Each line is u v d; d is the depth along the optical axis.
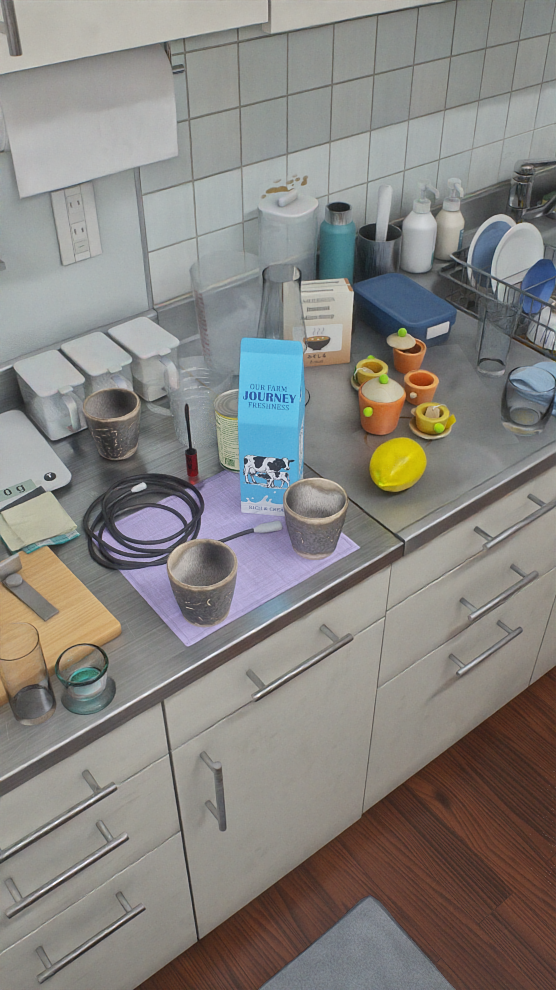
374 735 1.564
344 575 1.172
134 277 1.497
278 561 1.190
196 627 1.102
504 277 1.762
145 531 1.235
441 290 1.833
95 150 1.066
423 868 1.737
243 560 1.192
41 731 0.989
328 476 1.327
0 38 0.833
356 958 1.604
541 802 1.843
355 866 1.741
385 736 1.598
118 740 1.072
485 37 1.708
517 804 1.840
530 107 1.900
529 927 1.647
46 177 1.045
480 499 1.294
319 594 1.151
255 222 1.596
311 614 1.200
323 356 1.547
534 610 1.735
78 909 1.228
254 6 0.981
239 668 1.158
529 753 1.933
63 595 1.124
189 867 1.375
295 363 1.126
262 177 1.553
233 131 1.465
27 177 1.030
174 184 1.448
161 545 1.214
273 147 1.533
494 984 1.571
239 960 1.605
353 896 1.695
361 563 1.188
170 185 1.444
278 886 1.710
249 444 1.179
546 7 1.769
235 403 1.298
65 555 1.202
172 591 1.149
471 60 1.717
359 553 1.203
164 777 1.185
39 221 1.336
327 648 1.199
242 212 1.568
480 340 1.622
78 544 1.218
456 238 1.831
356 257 1.732
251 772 1.335
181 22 0.938
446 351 1.593
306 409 1.458
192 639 1.088
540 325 1.637
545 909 1.673
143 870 1.286
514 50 1.777
